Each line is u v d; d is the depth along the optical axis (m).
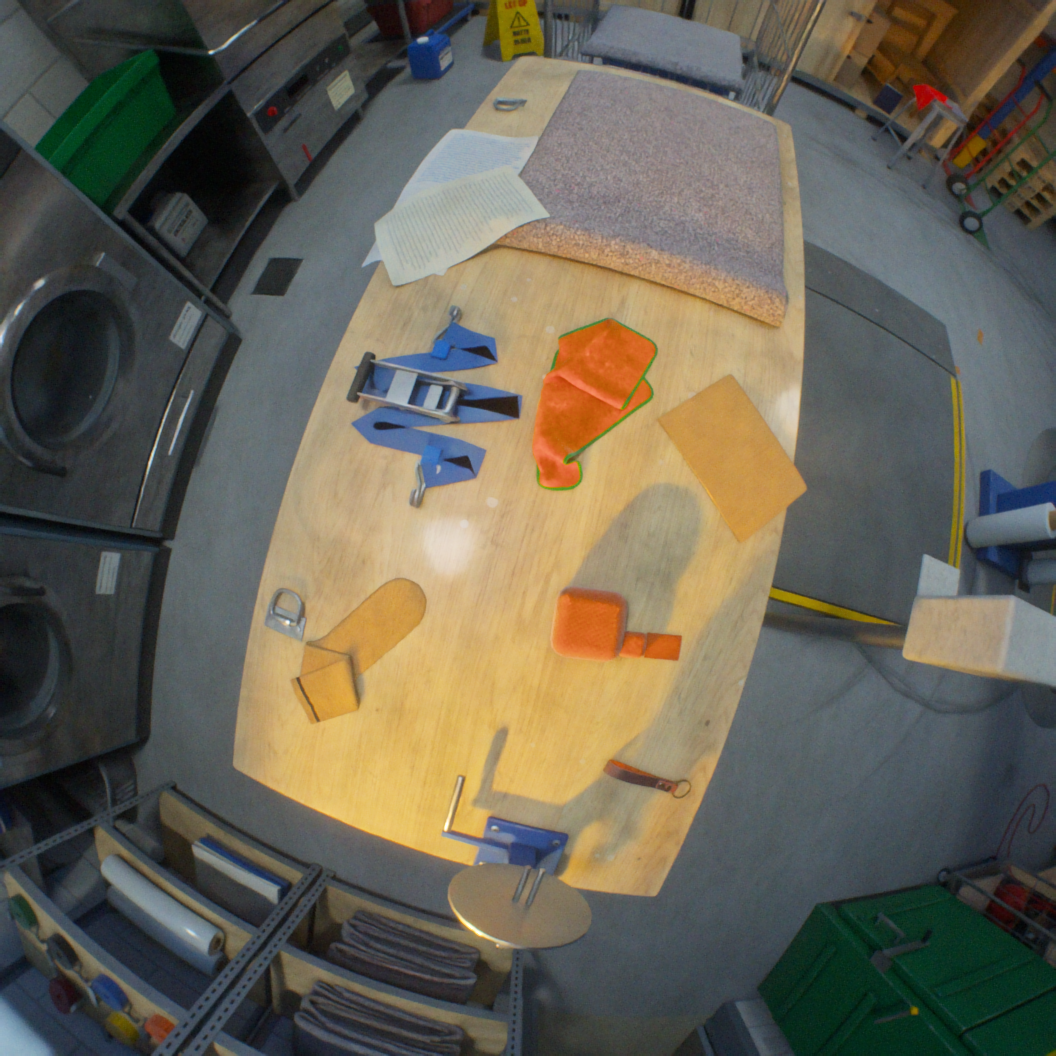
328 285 1.630
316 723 0.615
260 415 1.576
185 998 0.658
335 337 1.603
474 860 0.582
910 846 1.360
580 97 0.717
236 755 0.608
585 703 0.618
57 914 0.446
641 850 0.593
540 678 0.622
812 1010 0.898
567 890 0.470
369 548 0.641
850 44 1.274
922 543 1.468
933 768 1.404
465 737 0.614
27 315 0.541
